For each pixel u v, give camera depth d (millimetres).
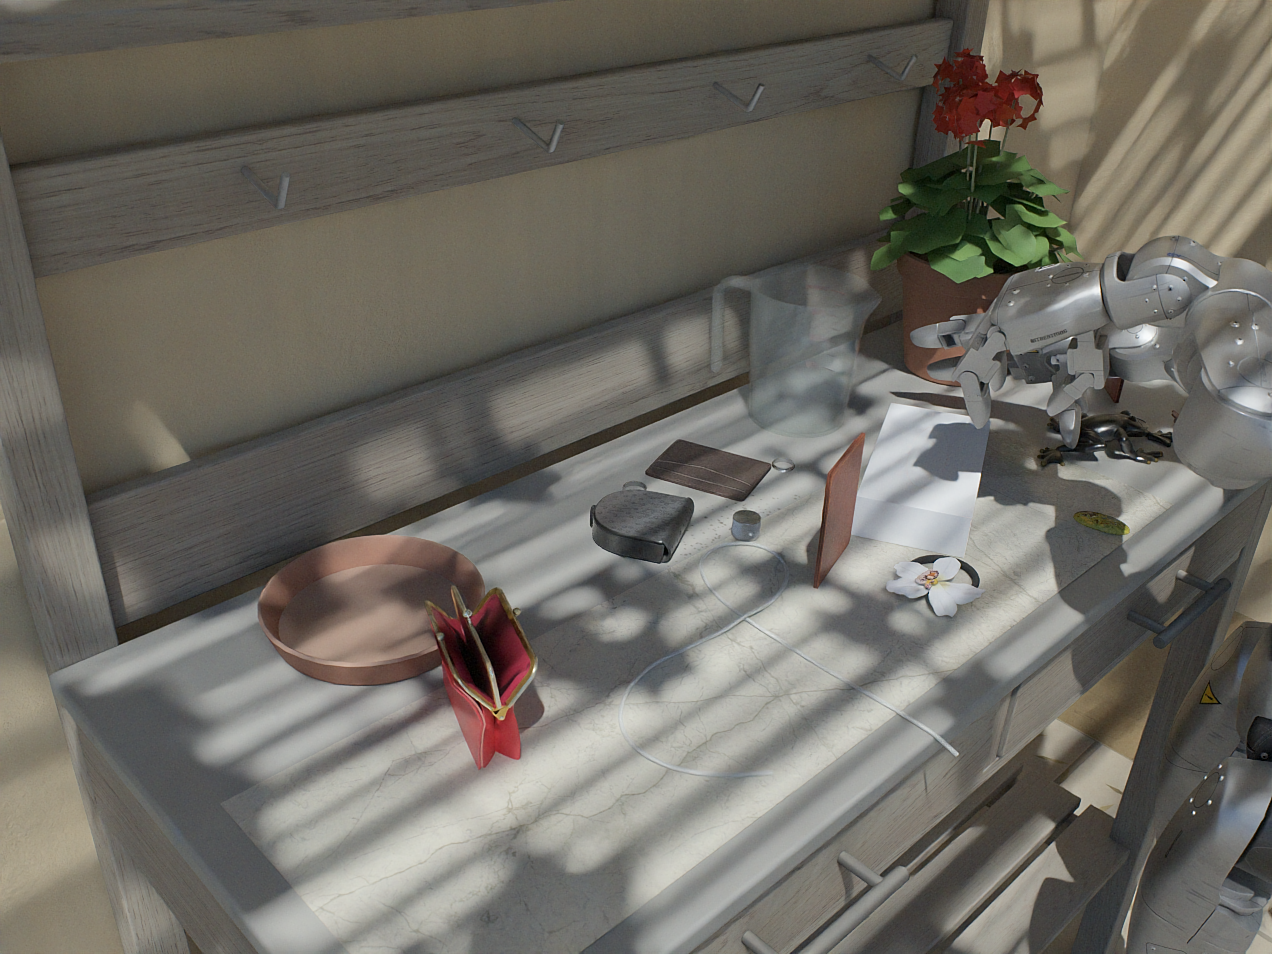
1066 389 951
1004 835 1574
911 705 862
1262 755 1078
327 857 720
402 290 1010
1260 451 733
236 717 826
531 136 968
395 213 975
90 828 987
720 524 1065
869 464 1082
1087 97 1719
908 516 1026
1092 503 1116
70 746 934
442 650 775
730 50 1145
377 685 861
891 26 1297
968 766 950
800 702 858
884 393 1309
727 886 714
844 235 1429
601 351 1161
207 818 746
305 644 889
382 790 770
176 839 735
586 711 842
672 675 879
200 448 934
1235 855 1022
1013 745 1009
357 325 992
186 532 914
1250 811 1012
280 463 950
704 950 740
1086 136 1763
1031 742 2098
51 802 963
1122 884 1586
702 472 1134
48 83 756
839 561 1017
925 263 1261
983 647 921
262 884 703
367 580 962
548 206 1087
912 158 1467
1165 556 1054
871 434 1224
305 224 922
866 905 793
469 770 788
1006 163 1252
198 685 854
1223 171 1642
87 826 997
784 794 779
